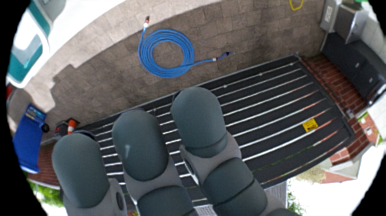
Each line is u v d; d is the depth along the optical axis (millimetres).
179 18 1102
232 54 1532
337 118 1033
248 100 1489
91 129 1842
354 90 1232
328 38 1411
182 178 1179
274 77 1570
